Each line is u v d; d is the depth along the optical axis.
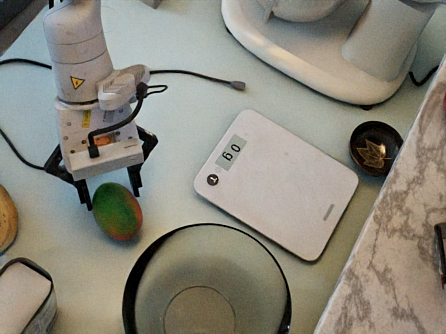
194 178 1.212
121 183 1.181
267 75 1.329
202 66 1.308
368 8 1.238
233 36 1.350
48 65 1.237
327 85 1.312
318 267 1.192
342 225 1.234
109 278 1.112
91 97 0.996
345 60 1.337
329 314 0.930
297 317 1.149
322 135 1.300
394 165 1.052
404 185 1.035
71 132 1.018
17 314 0.933
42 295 0.952
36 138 1.182
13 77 1.219
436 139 1.080
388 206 1.015
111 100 0.962
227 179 1.205
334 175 1.251
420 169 1.052
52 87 1.226
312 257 1.178
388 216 1.008
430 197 1.036
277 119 1.294
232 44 1.342
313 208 1.216
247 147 1.238
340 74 1.322
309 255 1.179
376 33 1.256
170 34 1.322
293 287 1.169
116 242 1.138
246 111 1.267
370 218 1.003
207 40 1.333
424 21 1.199
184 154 1.227
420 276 0.980
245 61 1.332
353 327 0.930
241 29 1.322
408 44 1.251
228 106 1.284
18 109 1.197
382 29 1.243
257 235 1.193
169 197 1.188
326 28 1.359
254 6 1.345
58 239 1.120
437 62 1.427
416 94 1.384
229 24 1.331
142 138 1.086
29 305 0.942
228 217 1.196
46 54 1.250
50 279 0.973
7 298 0.938
